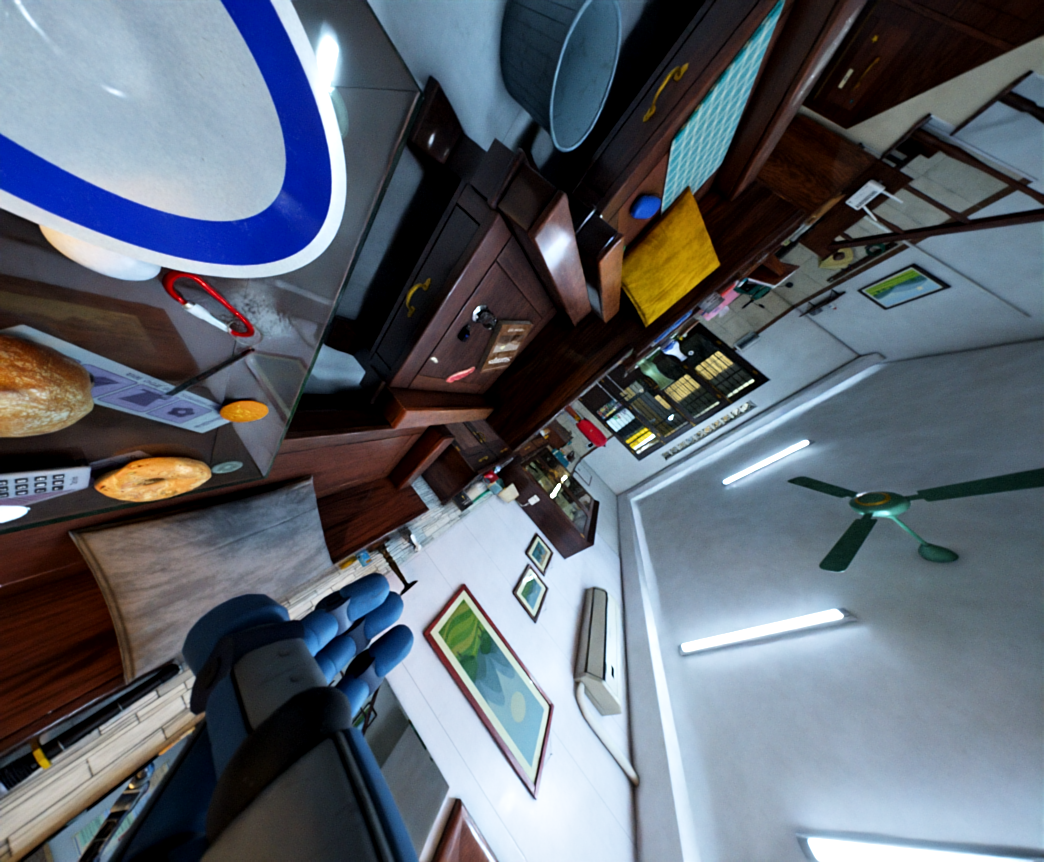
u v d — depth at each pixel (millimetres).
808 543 2019
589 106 616
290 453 709
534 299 861
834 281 3128
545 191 465
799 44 590
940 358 2817
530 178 473
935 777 941
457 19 490
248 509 672
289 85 142
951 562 1394
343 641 89
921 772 966
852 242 1972
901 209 2229
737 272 1073
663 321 1167
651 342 1200
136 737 595
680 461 4806
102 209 137
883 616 1391
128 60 130
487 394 1277
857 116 1471
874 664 1268
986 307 2303
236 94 146
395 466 1333
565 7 460
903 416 2470
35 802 494
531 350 1134
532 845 918
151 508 561
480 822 871
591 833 1061
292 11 121
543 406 1153
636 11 662
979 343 2537
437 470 1755
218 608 63
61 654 511
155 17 122
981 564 1315
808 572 1836
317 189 179
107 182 138
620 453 5361
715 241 1042
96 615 563
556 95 639
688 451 4803
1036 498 1388
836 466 2492
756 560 2196
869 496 1546
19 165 117
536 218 482
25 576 502
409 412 738
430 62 513
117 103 135
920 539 1466
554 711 1312
